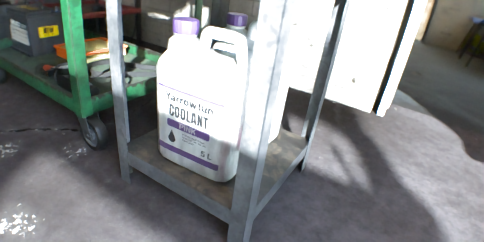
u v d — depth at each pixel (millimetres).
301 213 689
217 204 554
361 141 1044
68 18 588
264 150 472
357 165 902
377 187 813
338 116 1213
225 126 531
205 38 530
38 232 540
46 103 1005
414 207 751
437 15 3459
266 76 395
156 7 1739
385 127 1175
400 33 1287
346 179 830
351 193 777
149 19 1805
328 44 692
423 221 706
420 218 715
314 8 1259
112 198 655
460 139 1168
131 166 732
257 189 515
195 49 538
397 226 683
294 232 635
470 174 929
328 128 1103
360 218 696
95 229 572
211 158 571
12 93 1039
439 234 669
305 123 801
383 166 914
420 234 664
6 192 614
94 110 732
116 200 651
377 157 958
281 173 655
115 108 619
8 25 1153
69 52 631
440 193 818
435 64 2501
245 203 508
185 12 1637
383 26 1138
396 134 1131
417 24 1177
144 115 1017
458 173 927
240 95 510
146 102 1108
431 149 1055
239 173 489
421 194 805
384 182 838
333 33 676
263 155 477
